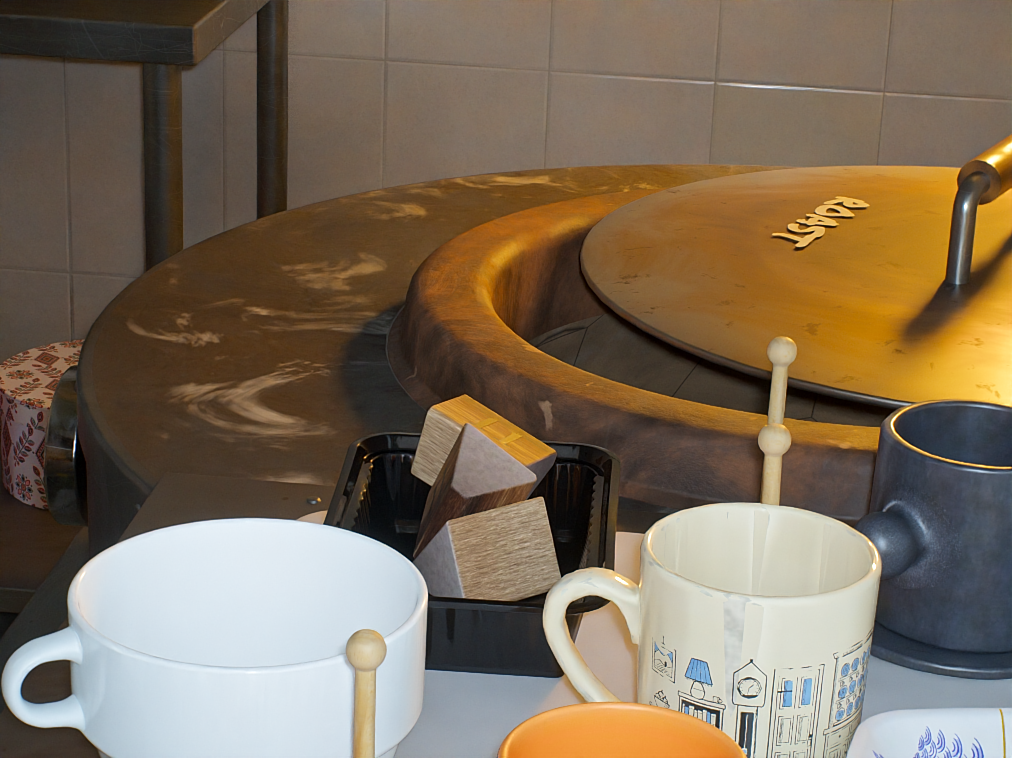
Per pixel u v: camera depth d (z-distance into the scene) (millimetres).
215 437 1164
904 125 2825
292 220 1524
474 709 895
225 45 2893
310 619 851
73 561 1498
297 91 2902
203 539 845
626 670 930
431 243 1487
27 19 2267
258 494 1089
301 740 752
